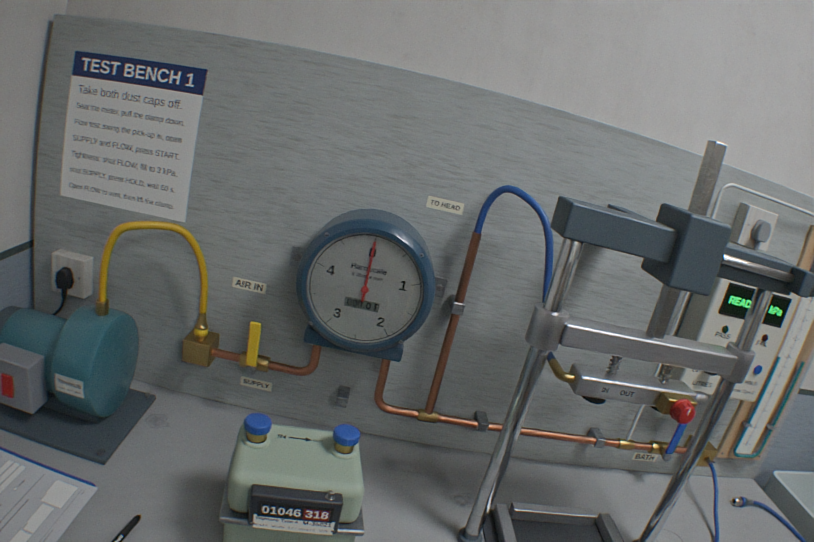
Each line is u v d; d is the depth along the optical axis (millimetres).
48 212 946
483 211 935
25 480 683
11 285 929
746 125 1012
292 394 1080
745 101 997
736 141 1022
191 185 947
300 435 752
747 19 945
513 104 928
